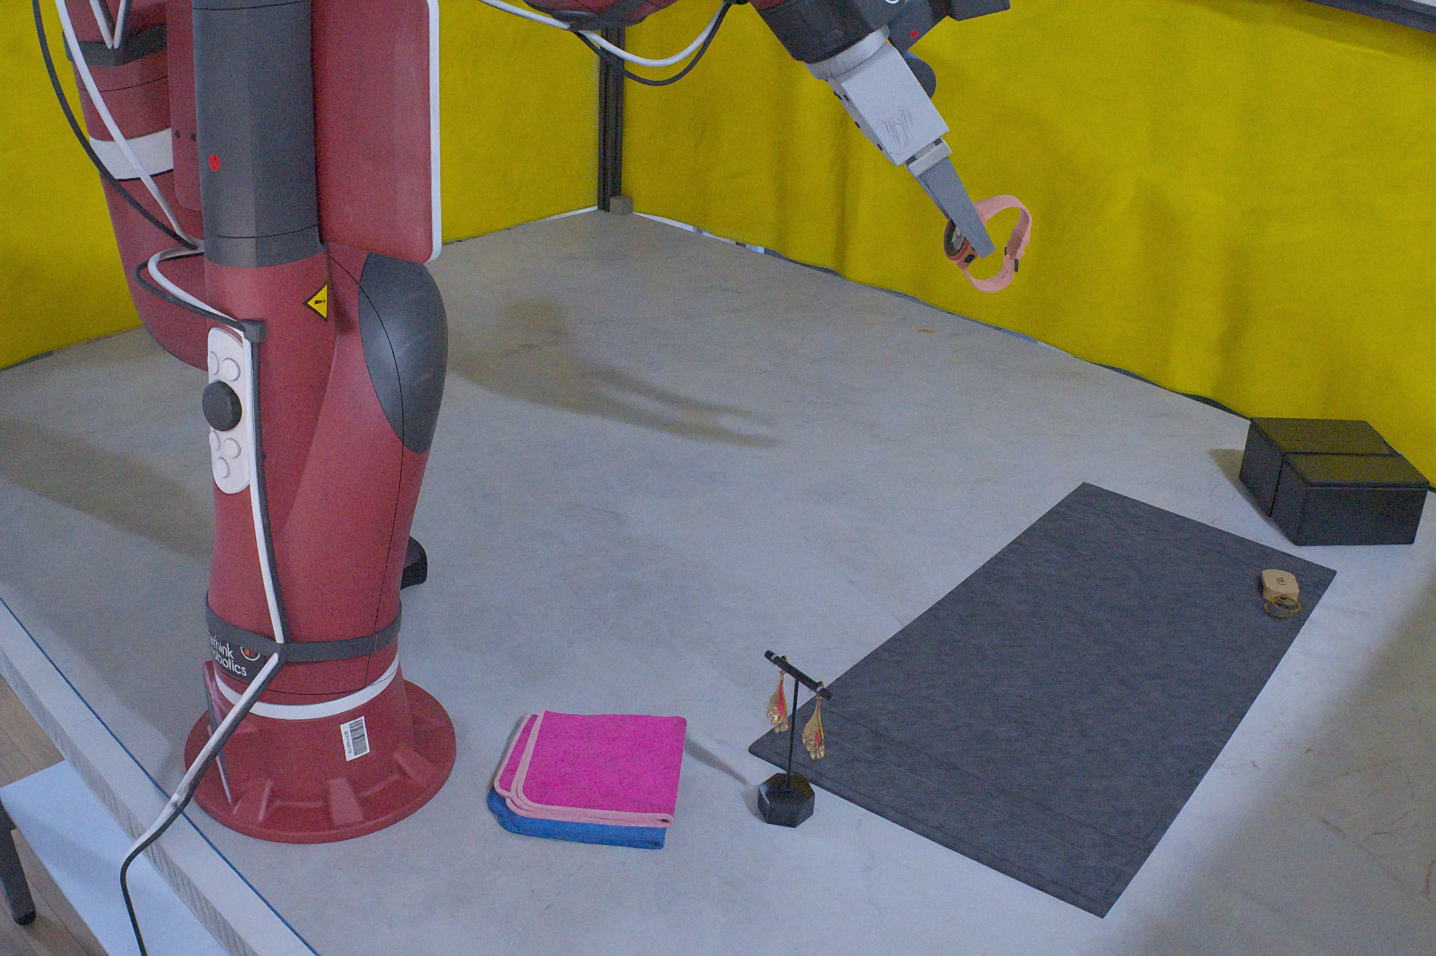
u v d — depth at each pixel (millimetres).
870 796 1002
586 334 1826
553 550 1317
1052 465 1522
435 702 1076
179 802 963
